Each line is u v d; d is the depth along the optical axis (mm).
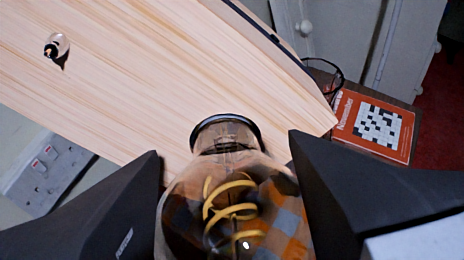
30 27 85
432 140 1215
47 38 87
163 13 93
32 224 54
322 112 131
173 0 90
